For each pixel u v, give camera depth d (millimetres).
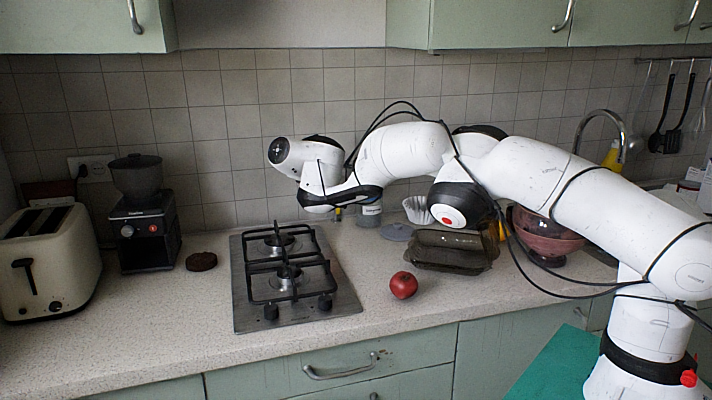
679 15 1256
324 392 1046
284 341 926
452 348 1114
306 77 1339
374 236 1394
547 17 1144
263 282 1129
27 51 862
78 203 1144
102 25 880
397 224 1396
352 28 1336
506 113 1580
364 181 906
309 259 1242
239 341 925
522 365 1211
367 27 1347
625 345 739
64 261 972
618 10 1195
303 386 1022
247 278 1101
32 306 970
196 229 1407
